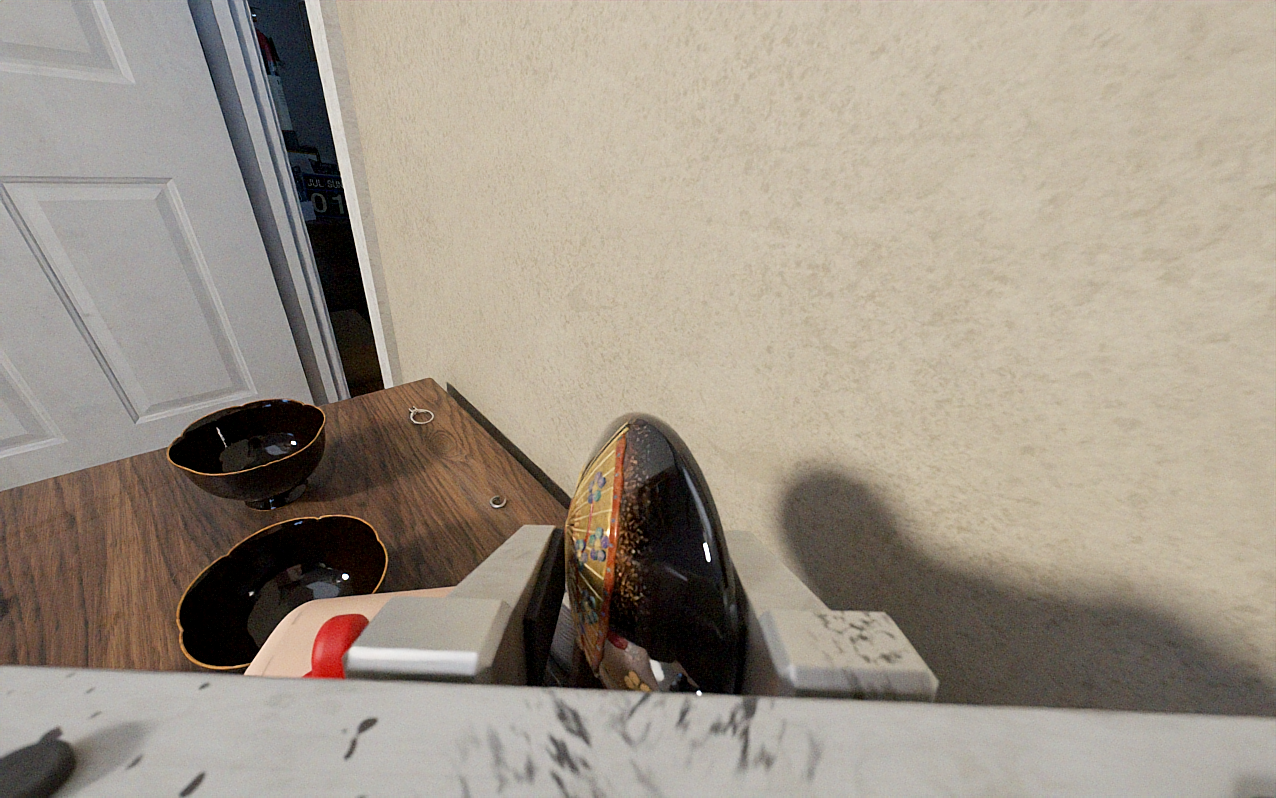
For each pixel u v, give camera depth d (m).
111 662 0.221
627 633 0.074
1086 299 0.120
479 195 0.329
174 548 0.276
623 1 0.194
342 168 0.503
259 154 1.103
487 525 0.320
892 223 0.147
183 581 0.259
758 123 0.169
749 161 0.176
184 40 0.922
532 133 0.265
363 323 1.938
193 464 0.287
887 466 0.173
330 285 2.088
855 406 0.175
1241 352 0.105
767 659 0.054
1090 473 0.131
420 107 0.353
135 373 1.102
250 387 1.295
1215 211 0.101
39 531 0.275
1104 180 0.112
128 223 0.982
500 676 0.055
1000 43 0.118
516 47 0.252
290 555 0.243
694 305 0.217
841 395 0.177
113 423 1.114
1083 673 0.147
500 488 0.352
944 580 0.170
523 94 0.260
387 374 0.615
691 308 0.219
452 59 0.301
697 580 0.066
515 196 0.296
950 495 0.160
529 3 0.234
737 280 0.195
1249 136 0.096
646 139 0.207
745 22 0.161
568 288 0.285
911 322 0.152
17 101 0.818
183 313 1.115
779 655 0.052
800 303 0.178
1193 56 0.097
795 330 0.183
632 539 0.075
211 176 1.040
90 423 1.084
